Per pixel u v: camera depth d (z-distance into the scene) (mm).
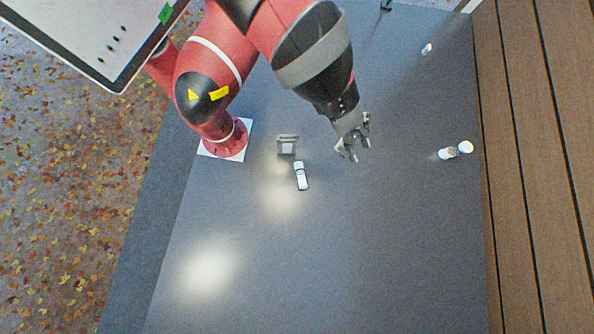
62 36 189
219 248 601
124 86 264
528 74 680
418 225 626
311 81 176
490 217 740
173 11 284
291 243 608
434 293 581
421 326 561
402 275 591
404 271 594
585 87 540
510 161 699
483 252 610
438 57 779
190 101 330
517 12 745
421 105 727
